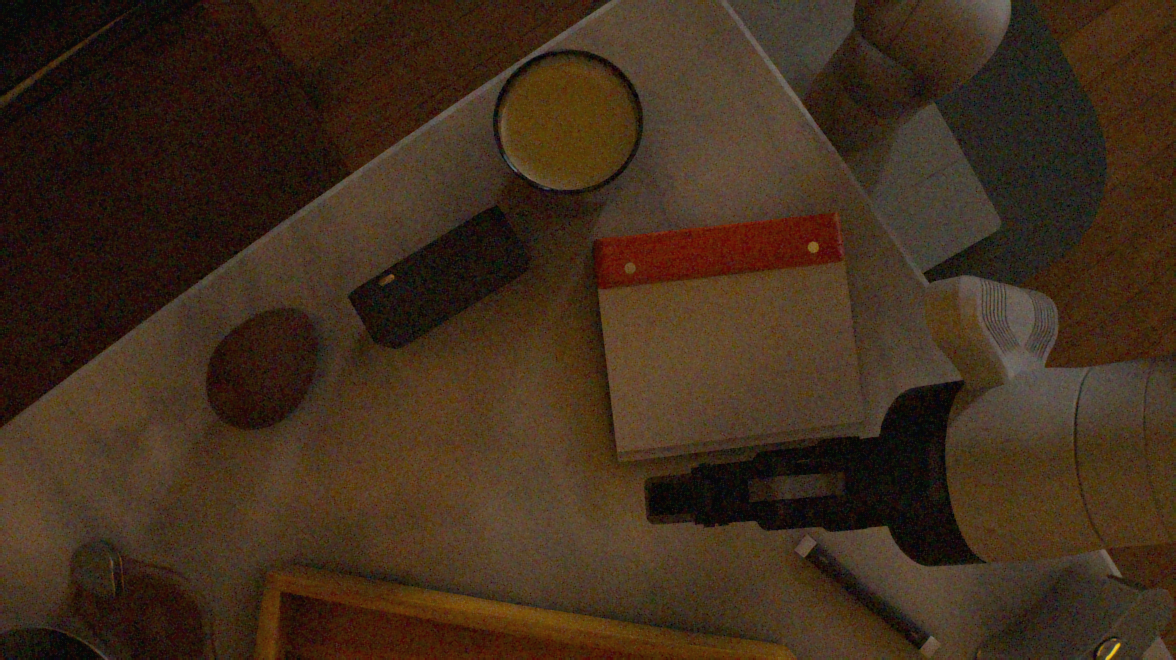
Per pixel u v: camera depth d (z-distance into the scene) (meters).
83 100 1.005
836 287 0.734
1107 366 0.435
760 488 0.473
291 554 0.727
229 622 0.723
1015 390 0.446
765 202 0.748
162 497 0.727
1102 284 1.480
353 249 0.740
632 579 0.730
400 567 0.728
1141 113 1.497
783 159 0.750
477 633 0.715
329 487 0.730
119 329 0.992
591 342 0.740
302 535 0.728
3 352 0.988
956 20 0.843
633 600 0.729
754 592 0.731
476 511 0.731
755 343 0.731
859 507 0.477
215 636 0.722
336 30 1.481
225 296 0.737
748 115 0.752
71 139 1.002
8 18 1.023
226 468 0.729
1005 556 0.453
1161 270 1.483
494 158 0.746
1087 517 0.420
